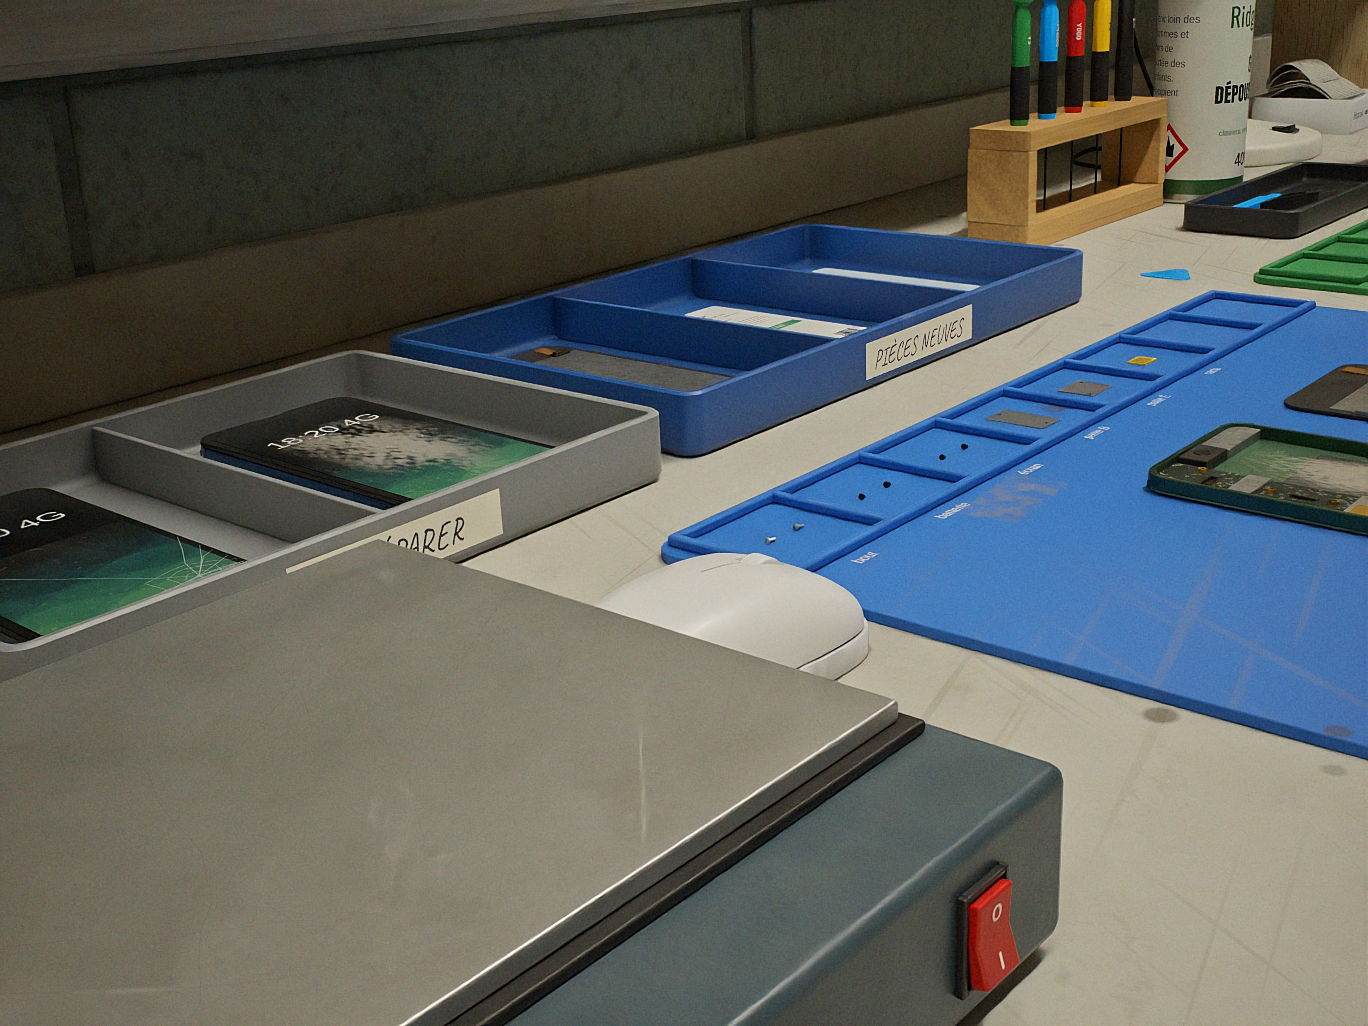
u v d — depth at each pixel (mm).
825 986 270
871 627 499
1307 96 1491
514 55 957
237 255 818
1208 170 1138
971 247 923
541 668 360
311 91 855
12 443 629
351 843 295
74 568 541
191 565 540
